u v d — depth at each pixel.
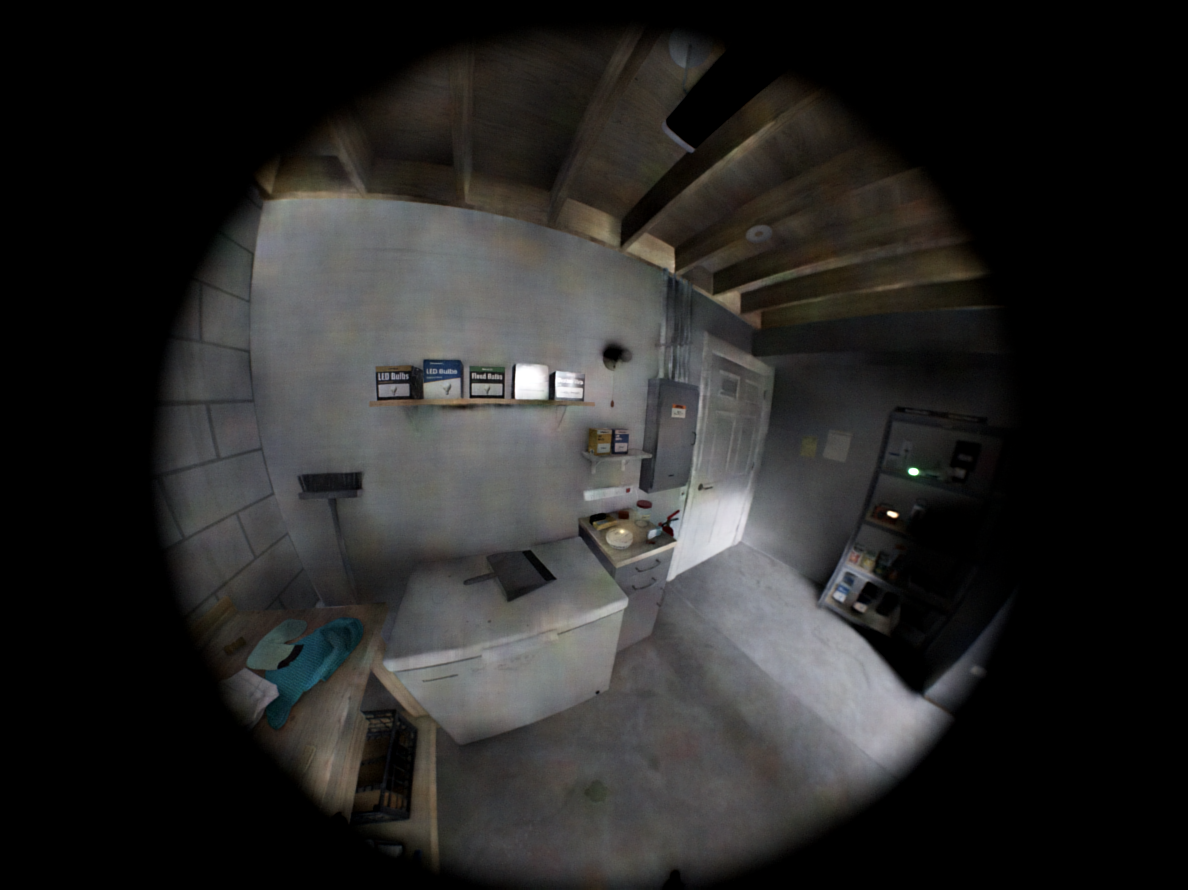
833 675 0.796
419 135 0.342
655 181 0.624
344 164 0.273
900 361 0.859
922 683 0.498
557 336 0.959
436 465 0.853
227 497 0.320
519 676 0.613
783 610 1.392
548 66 0.214
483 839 0.281
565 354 0.998
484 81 0.230
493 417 0.923
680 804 0.422
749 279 1.033
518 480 1.043
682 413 1.274
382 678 0.486
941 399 0.768
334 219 0.401
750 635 1.231
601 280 0.974
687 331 1.302
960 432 0.677
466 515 0.960
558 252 0.846
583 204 0.784
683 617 1.461
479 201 0.605
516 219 0.719
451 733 0.540
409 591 0.643
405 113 0.255
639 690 0.952
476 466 0.936
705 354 1.397
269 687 0.164
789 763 0.467
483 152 0.470
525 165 0.556
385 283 0.582
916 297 0.619
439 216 0.584
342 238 0.443
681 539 1.773
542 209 0.721
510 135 0.420
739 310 1.459
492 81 0.234
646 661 1.131
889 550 1.101
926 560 0.844
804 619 1.262
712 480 1.819
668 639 1.283
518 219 0.720
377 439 0.714
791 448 1.921
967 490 0.543
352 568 0.734
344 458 0.660
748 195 0.588
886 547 1.125
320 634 0.318
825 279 0.880
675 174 0.539
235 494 0.350
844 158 0.274
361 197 0.413
